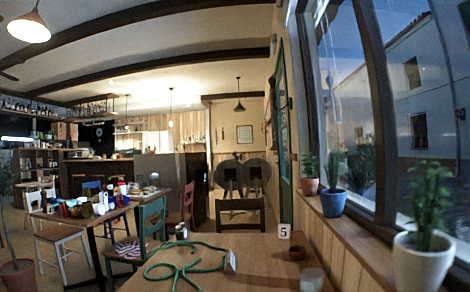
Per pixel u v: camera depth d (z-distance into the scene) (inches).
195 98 222.52
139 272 25.58
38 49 73.50
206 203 138.12
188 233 42.51
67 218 45.55
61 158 178.80
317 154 48.58
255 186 153.30
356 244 18.70
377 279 12.83
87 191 68.26
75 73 121.70
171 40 103.09
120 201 61.01
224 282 24.46
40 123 231.64
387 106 19.33
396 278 10.68
